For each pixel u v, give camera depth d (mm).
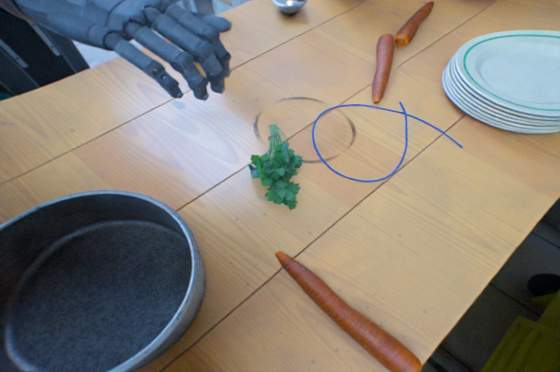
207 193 410
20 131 455
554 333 862
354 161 443
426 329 330
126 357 307
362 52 572
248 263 362
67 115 474
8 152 435
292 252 370
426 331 329
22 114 472
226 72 281
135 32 239
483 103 454
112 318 325
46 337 315
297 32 599
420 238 384
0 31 885
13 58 928
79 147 444
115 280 345
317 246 375
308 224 390
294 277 342
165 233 375
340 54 568
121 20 235
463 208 408
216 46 270
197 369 306
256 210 398
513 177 435
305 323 330
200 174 425
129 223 380
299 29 604
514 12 643
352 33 602
